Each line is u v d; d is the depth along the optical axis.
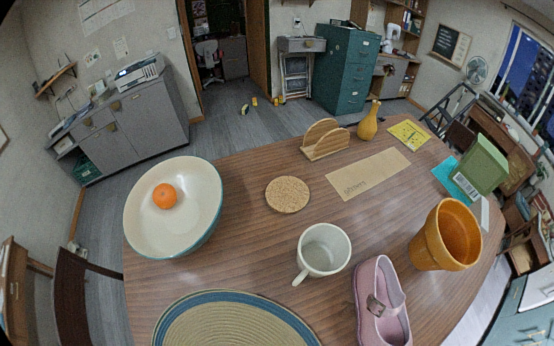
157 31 0.985
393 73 0.395
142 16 0.794
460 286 0.227
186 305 0.236
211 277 0.284
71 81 0.723
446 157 0.506
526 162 0.665
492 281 0.629
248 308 0.246
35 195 0.461
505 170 0.234
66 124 0.737
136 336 0.171
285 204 0.378
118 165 1.298
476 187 0.342
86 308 0.514
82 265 0.266
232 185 0.423
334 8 1.405
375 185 0.424
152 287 0.252
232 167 0.460
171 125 1.343
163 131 1.341
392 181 0.432
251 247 0.327
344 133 0.450
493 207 0.349
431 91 2.013
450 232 0.262
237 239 0.337
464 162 0.365
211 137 1.722
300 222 0.363
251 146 1.623
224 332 0.213
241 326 0.223
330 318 0.238
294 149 0.505
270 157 0.484
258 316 0.238
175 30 1.068
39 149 0.543
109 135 1.057
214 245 0.326
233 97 2.306
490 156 0.274
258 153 0.494
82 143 0.913
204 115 2.016
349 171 0.453
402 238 0.329
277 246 0.330
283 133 1.748
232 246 0.327
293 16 1.390
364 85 1.759
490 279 0.649
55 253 0.546
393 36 1.568
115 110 0.959
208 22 2.101
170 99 1.178
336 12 1.452
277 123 1.861
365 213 0.374
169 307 0.230
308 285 0.281
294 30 1.526
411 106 2.384
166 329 0.196
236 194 0.406
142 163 1.498
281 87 2.054
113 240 0.952
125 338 0.501
